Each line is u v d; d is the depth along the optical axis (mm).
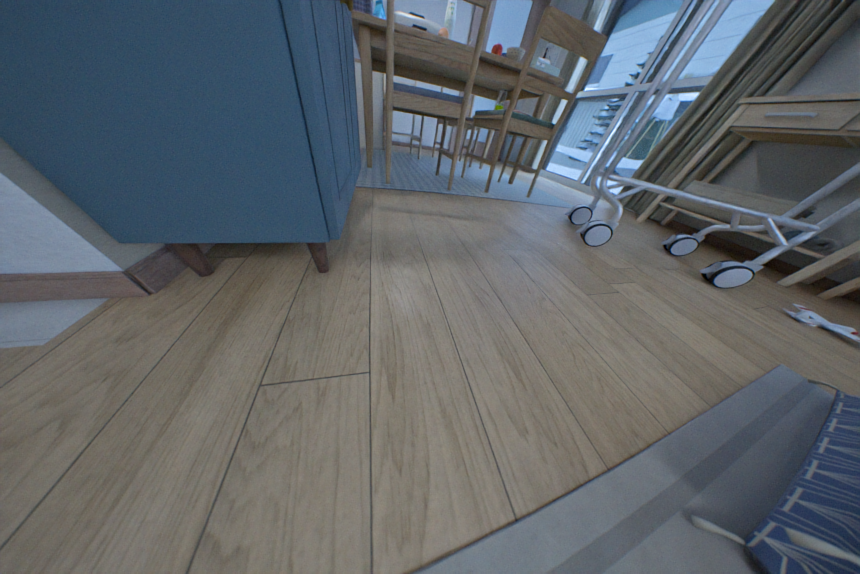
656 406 285
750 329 493
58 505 140
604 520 180
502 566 152
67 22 137
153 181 220
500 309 409
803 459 246
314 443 201
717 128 1125
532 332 372
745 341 447
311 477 180
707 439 253
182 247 308
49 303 267
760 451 248
